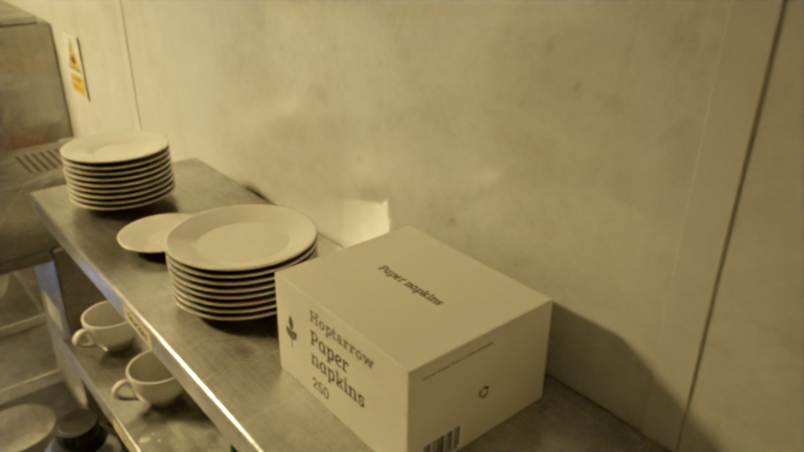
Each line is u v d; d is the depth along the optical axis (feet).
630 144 1.816
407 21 2.358
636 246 1.887
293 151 3.215
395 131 2.573
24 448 4.935
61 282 4.589
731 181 1.629
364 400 1.900
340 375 1.972
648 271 1.879
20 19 5.602
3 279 4.545
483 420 1.983
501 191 2.225
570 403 2.145
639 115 1.773
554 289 2.163
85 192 3.318
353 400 1.951
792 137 1.506
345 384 1.962
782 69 1.485
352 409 1.971
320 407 2.107
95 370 3.731
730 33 1.541
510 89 2.081
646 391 1.997
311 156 3.100
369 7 2.496
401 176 2.619
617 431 2.038
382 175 2.714
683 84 1.663
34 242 4.390
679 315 1.835
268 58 3.157
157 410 3.448
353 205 2.939
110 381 3.649
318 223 3.217
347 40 2.652
